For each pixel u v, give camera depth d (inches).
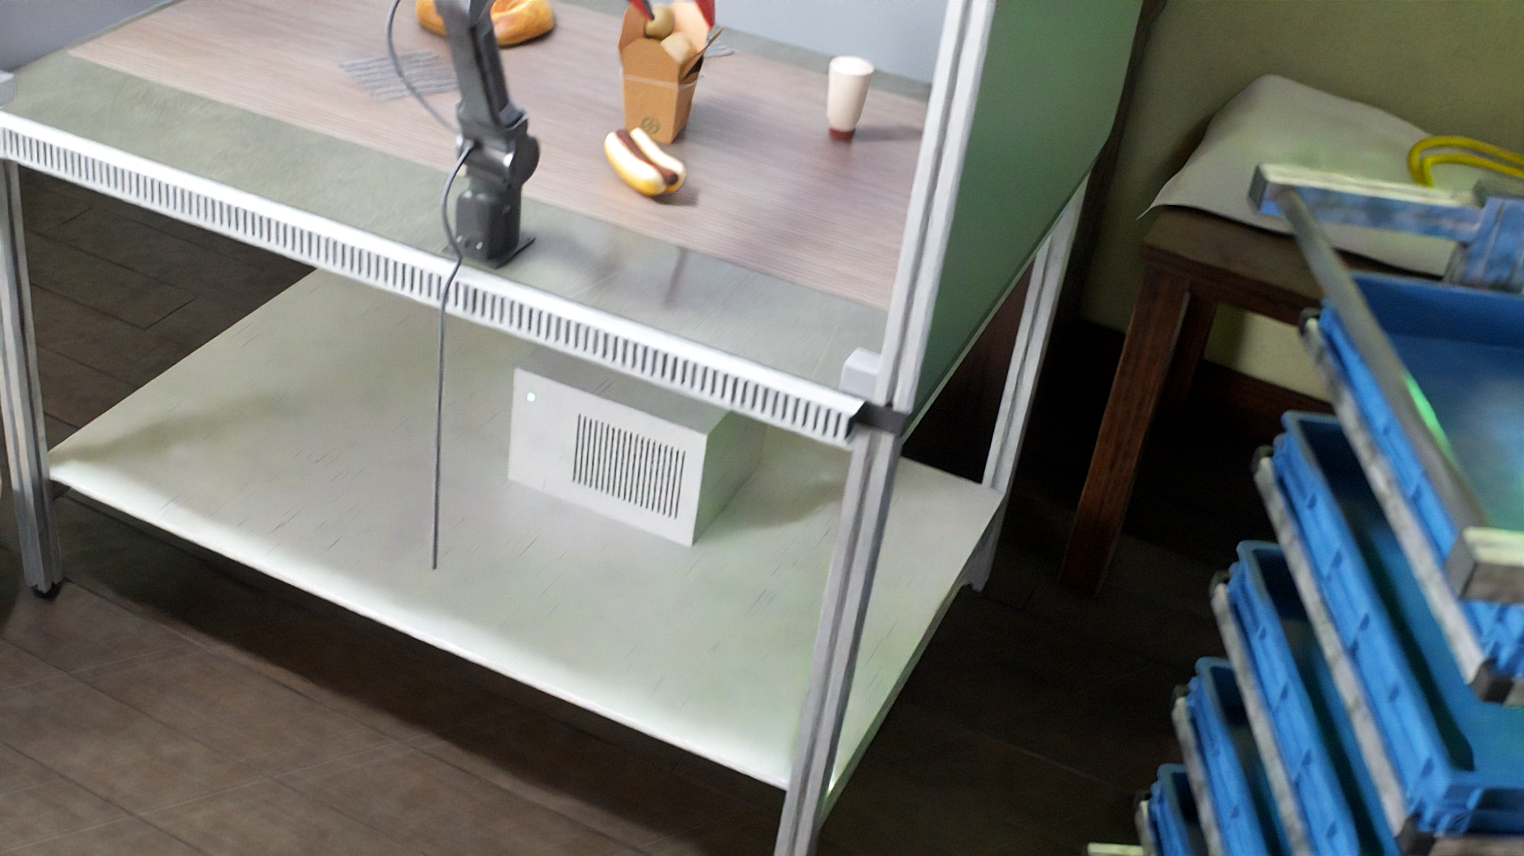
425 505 108.06
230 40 100.71
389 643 110.81
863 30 107.91
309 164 88.40
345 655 109.34
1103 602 123.43
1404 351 73.09
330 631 111.04
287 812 97.66
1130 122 137.03
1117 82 100.29
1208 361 143.49
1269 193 71.78
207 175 86.13
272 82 96.28
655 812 101.43
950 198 69.69
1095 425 143.52
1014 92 73.55
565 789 102.08
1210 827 78.83
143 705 103.18
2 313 98.73
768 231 87.90
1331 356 71.36
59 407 127.77
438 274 80.87
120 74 95.25
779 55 108.64
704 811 101.97
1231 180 112.95
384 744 103.25
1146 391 114.33
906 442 137.08
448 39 75.32
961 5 65.63
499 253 82.38
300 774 100.28
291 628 110.79
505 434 115.60
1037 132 81.50
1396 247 109.74
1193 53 132.19
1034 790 106.62
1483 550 50.16
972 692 113.68
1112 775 108.51
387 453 112.17
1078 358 148.07
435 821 98.65
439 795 100.38
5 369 100.53
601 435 106.56
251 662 107.64
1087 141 96.68
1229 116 122.70
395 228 83.70
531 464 110.09
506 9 106.85
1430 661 67.13
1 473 120.19
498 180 80.67
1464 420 68.75
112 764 98.79
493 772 102.50
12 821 94.01
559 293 80.30
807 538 110.03
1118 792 107.27
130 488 105.69
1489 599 50.57
